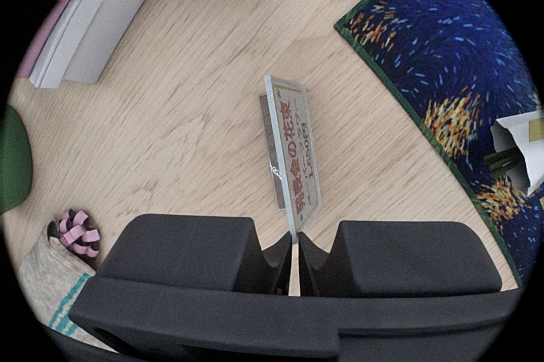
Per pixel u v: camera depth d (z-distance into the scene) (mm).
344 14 156
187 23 175
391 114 164
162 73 187
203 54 178
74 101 208
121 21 173
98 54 178
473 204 166
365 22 153
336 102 169
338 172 180
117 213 226
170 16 176
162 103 193
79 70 173
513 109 145
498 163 131
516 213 159
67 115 213
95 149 215
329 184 183
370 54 157
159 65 186
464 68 147
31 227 261
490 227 165
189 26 175
